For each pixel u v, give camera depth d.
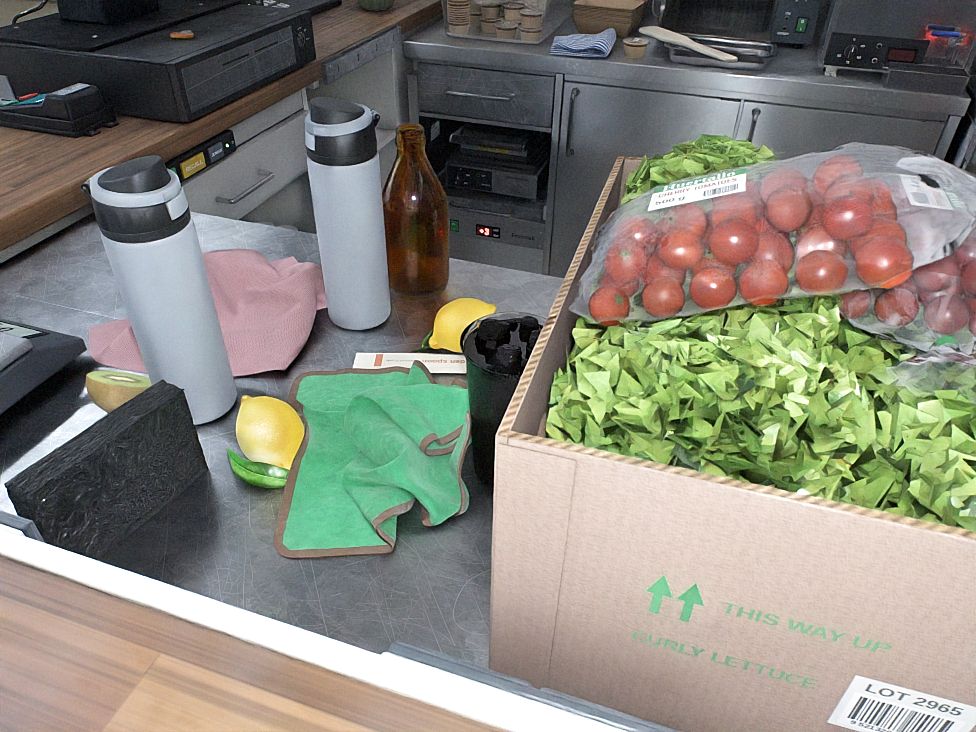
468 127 2.149
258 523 0.599
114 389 0.672
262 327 0.804
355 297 0.794
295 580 0.555
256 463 0.624
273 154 1.480
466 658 0.506
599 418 0.365
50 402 0.719
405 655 0.411
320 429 0.682
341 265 0.770
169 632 0.342
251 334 0.793
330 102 0.701
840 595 0.338
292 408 0.648
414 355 0.781
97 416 0.703
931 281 0.444
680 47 1.850
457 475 0.607
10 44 1.240
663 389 0.347
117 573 0.369
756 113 1.724
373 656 0.335
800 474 0.333
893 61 1.653
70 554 0.378
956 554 0.304
